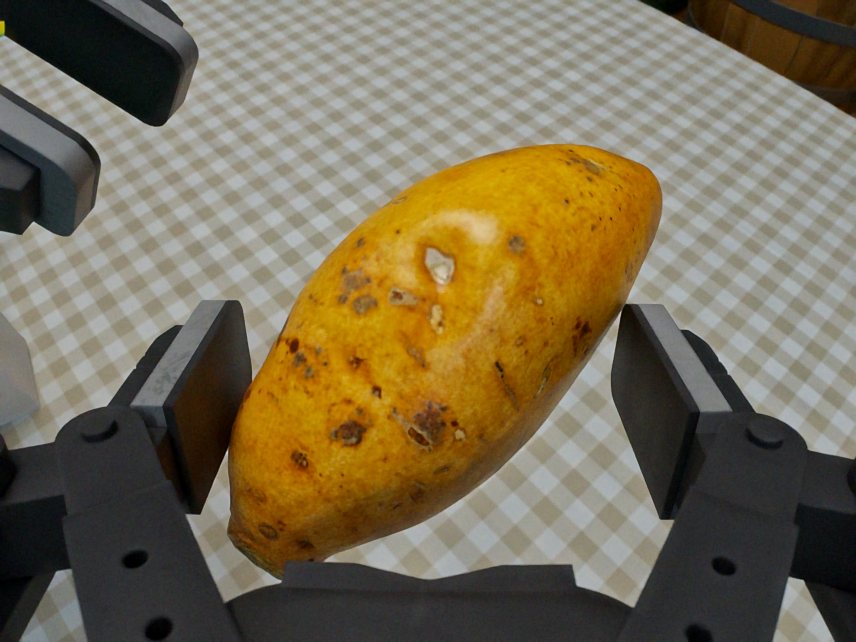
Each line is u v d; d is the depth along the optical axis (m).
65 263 0.453
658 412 0.102
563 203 0.108
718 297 0.437
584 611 0.060
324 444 0.103
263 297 0.435
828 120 0.562
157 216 0.480
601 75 0.591
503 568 0.066
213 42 0.625
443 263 0.106
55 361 0.404
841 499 0.077
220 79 0.586
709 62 0.611
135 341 0.414
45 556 0.082
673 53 0.619
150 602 0.054
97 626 0.051
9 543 0.079
